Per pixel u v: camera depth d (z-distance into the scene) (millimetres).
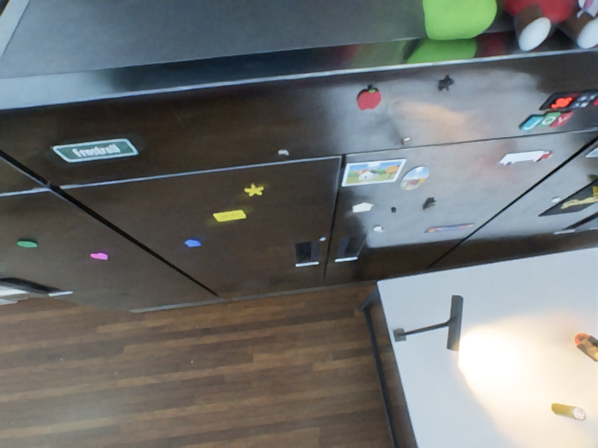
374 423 2027
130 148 597
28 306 2404
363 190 878
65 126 526
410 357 1443
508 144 749
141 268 1262
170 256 1175
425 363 1430
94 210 794
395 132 655
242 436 2007
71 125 525
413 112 604
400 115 608
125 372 2186
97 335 2300
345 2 582
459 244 1537
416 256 1630
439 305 1546
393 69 503
